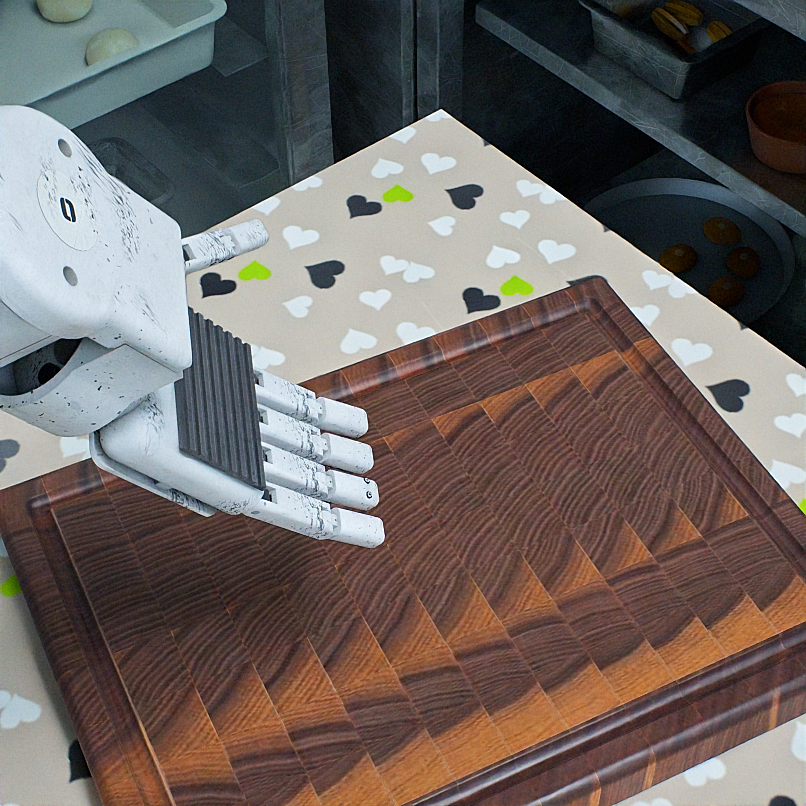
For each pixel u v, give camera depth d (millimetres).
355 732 765
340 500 699
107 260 510
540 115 1964
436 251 1072
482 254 1069
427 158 1145
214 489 616
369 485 709
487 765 752
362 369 941
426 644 801
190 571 836
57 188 499
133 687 786
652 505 863
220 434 613
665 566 833
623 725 771
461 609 816
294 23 1664
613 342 960
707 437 900
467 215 1099
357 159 1145
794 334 1865
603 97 1572
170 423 589
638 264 1059
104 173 529
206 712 775
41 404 541
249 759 756
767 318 1885
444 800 743
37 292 473
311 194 1118
